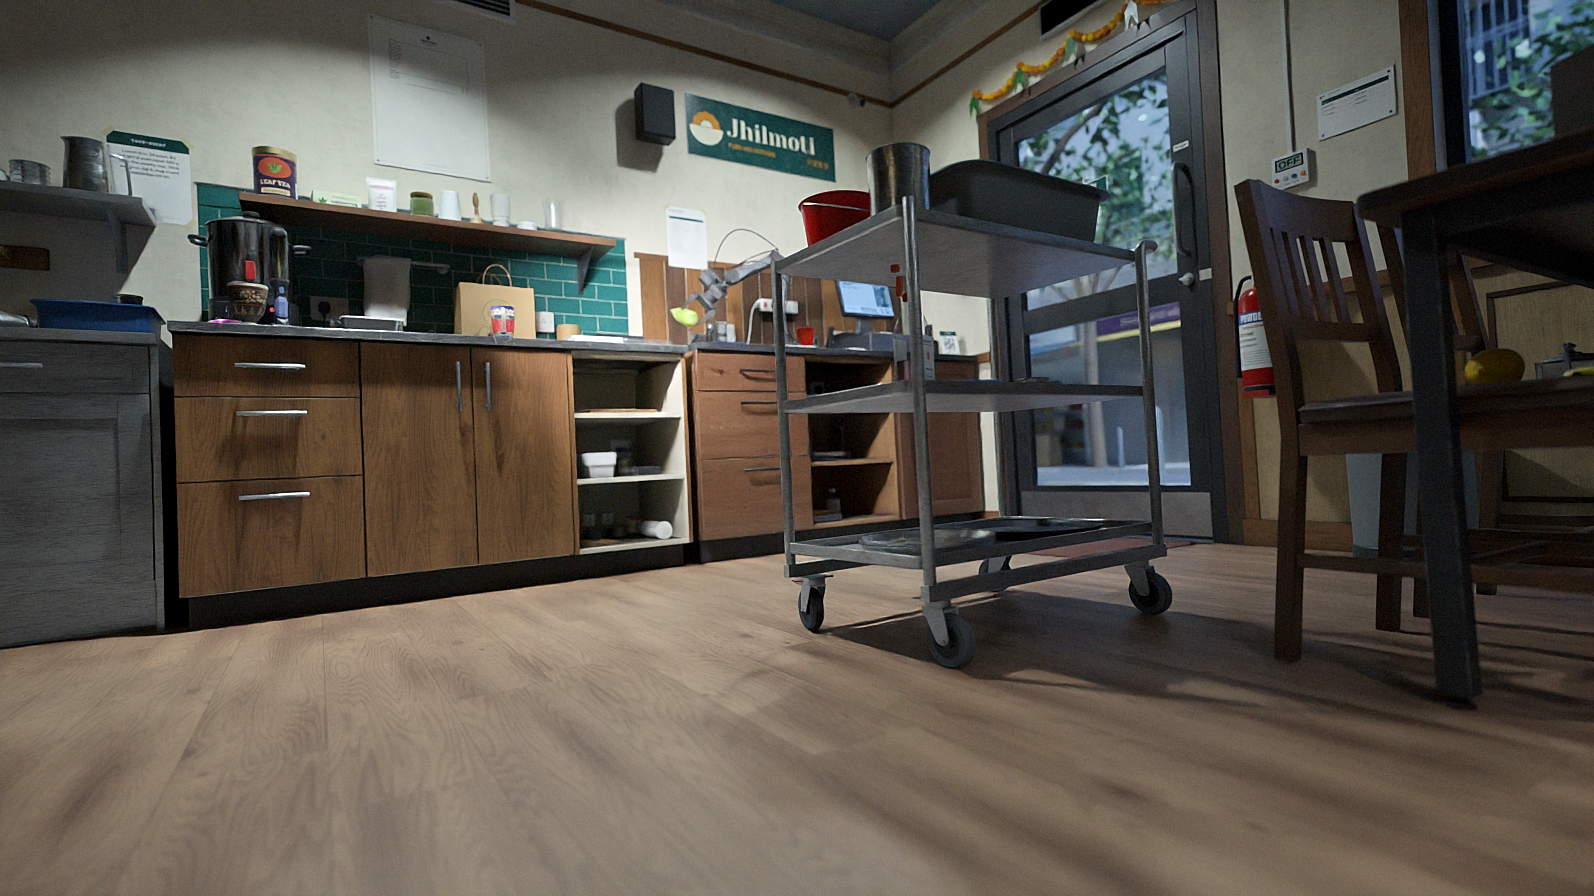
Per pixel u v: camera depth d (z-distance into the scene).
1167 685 1.246
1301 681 1.239
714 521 3.116
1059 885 0.691
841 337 3.921
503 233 3.078
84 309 2.273
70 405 2.196
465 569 2.670
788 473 1.772
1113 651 1.468
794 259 1.706
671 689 1.360
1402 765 0.913
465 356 2.638
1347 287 2.569
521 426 2.727
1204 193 2.981
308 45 2.947
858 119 4.408
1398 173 2.465
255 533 2.298
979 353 3.976
